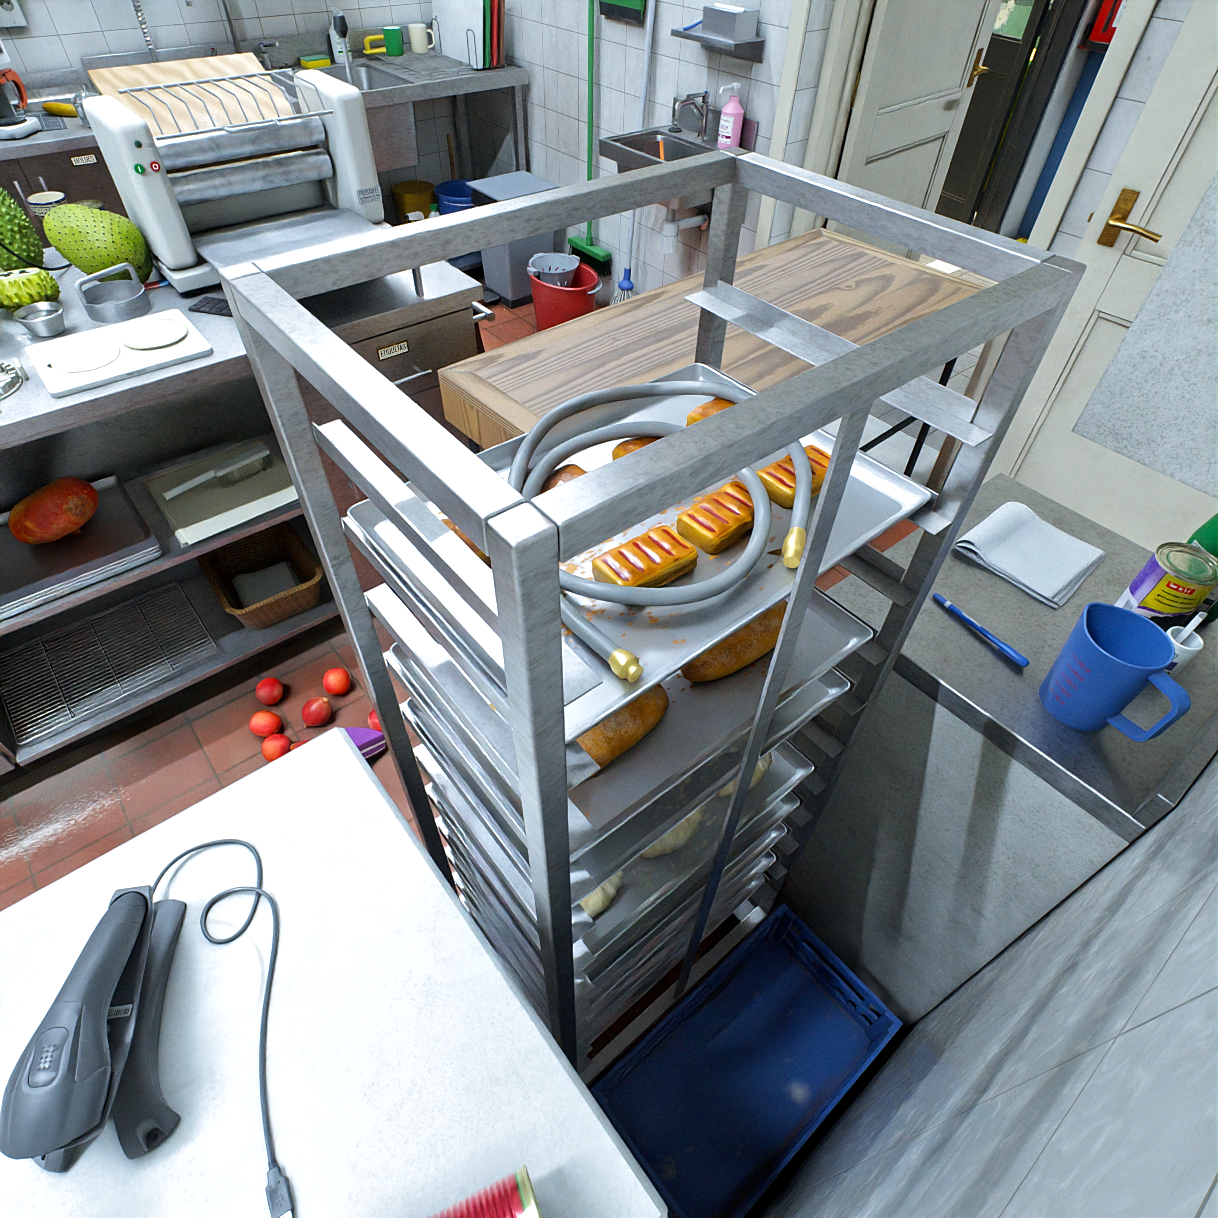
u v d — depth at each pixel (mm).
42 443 1660
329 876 755
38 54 2694
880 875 1186
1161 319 560
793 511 678
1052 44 3501
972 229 596
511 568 332
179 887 744
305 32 3159
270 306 473
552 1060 647
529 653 374
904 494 729
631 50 2789
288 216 1830
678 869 982
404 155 3163
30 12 2622
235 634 1952
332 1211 573
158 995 663
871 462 748
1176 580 882
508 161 3688
